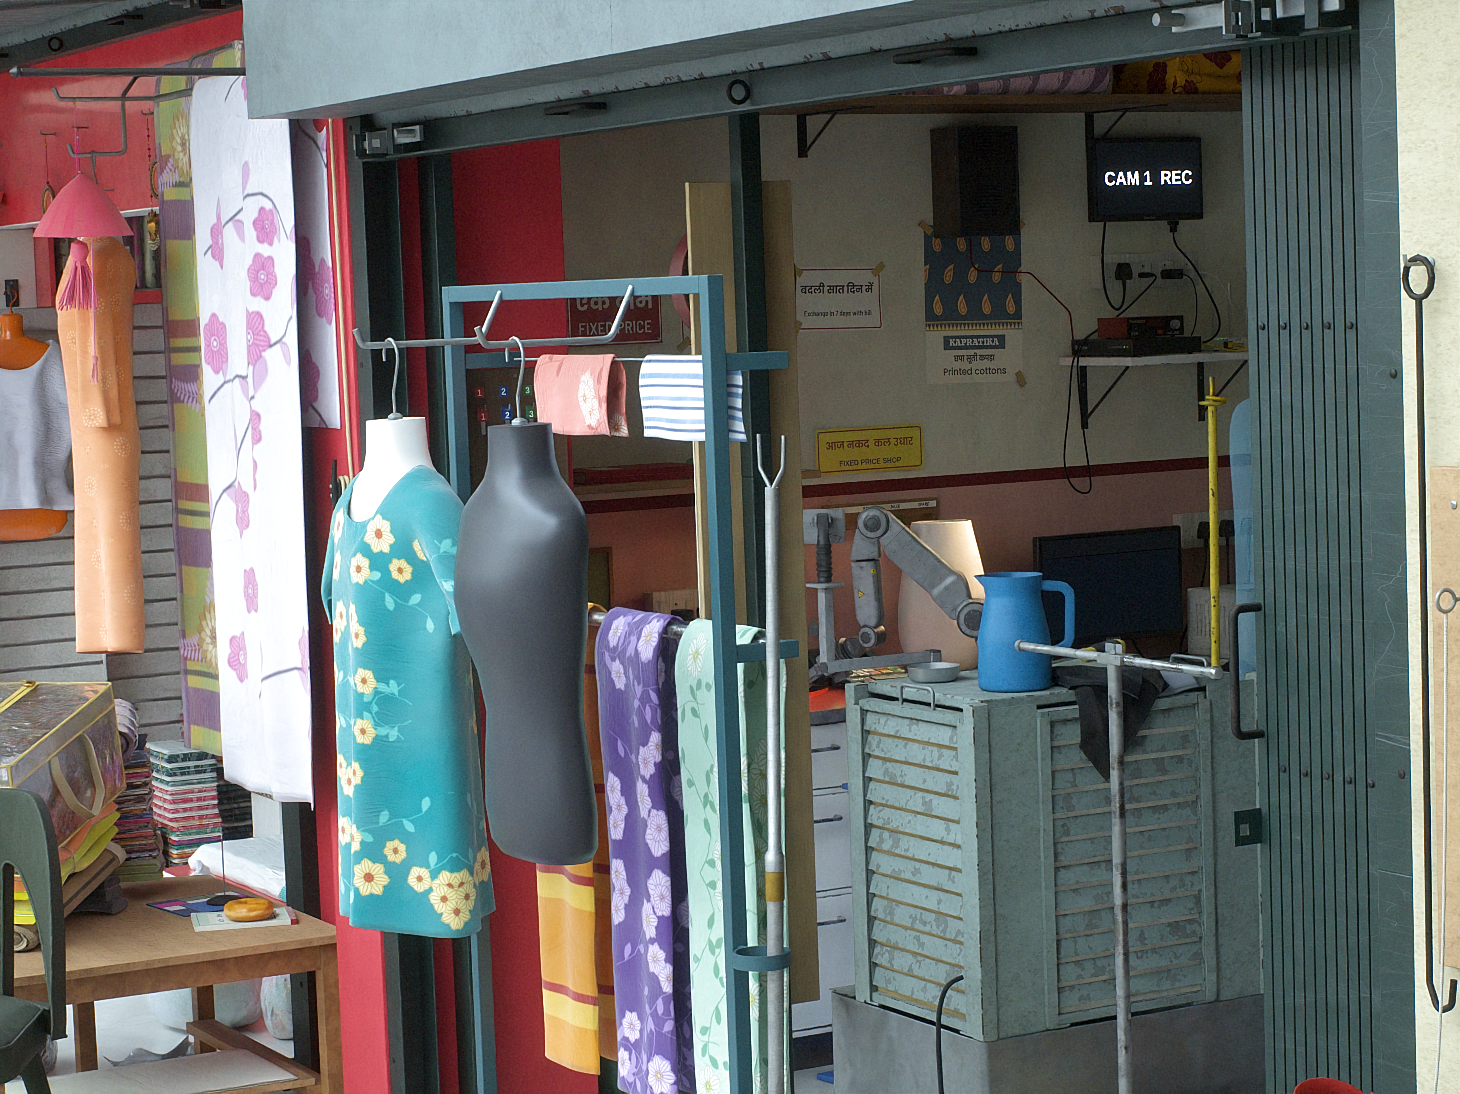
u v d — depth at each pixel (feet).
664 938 15.911
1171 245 26.804
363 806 15.910
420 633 15.787
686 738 15.516
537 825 14.725
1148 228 26.683
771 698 14.370
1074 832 17.537
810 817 18.525
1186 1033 17.944
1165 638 26.982
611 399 16.308
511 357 17.155
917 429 25.684
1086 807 17.565
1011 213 25.597
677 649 16.011
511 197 20.956
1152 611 26.305
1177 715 17.844
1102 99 25.046
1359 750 12.879
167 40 25.977
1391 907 12.106
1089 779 17.571
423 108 19.576
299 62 19.256
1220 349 26.338
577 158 24.149
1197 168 26.685
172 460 23.833
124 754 22.920
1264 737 13.406
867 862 18.251
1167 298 26.813
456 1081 21.095
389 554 15.767
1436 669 11.667
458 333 16.992
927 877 17.722
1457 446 11.572
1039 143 26.123
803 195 25.096
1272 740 13.361
